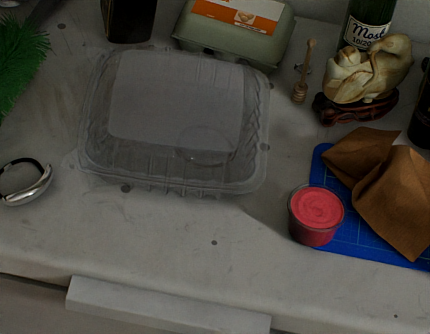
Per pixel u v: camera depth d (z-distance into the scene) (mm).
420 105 1373
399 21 1669
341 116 1404
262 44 1417
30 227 1255
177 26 1444
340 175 1351
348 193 1345
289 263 1267
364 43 1453
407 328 1229
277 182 1346
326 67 1362
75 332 1347
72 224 1265
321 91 1462
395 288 1262
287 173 1358
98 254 1242
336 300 1241
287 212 1317
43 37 1396
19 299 1310
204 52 1483
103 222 1273
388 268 1280
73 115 1377
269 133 1399
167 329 1234
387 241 1290
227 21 1426
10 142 1335
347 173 1345
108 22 1436
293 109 1433
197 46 1458
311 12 1685
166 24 1511
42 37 1397
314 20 1559
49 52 1447
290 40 1522
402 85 1490
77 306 1229
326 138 1406
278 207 1320
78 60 1443
